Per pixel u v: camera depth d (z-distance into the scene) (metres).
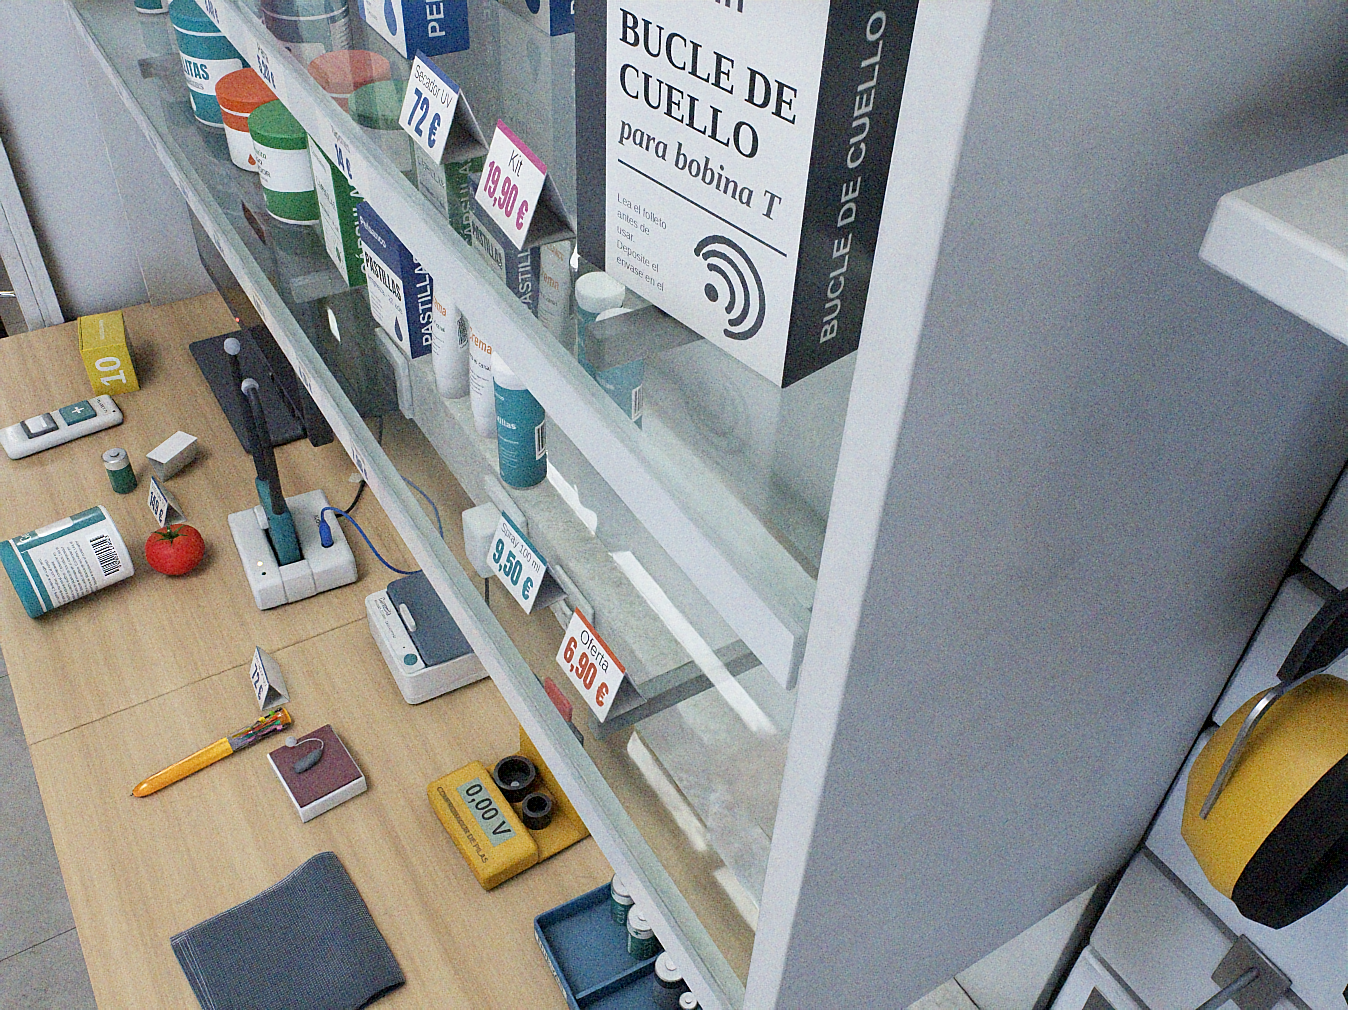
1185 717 0.523
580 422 0.442
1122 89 0.242
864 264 0.440
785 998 0.461
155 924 0.976
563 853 1.040
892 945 0.493
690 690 0.658
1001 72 0.221
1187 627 0.455
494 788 1.051
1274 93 0.273
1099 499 0.349
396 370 1.364
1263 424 0.380
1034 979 0.735
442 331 0.806
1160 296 0.299
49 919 1.922
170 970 0.947
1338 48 0.276
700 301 0.462
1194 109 0.260
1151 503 0.370
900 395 0.267
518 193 0.517
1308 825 0.359
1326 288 0.231
